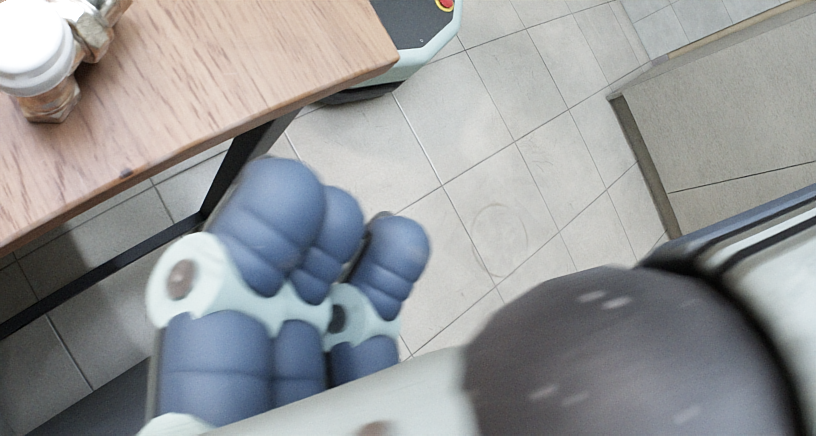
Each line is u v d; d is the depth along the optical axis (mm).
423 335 1097
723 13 1482
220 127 206
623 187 1566
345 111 1077
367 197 1076
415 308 1097
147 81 191
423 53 906
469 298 1176
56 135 169
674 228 1654
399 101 1154
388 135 1125
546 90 1433
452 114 1230
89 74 178
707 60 1226
